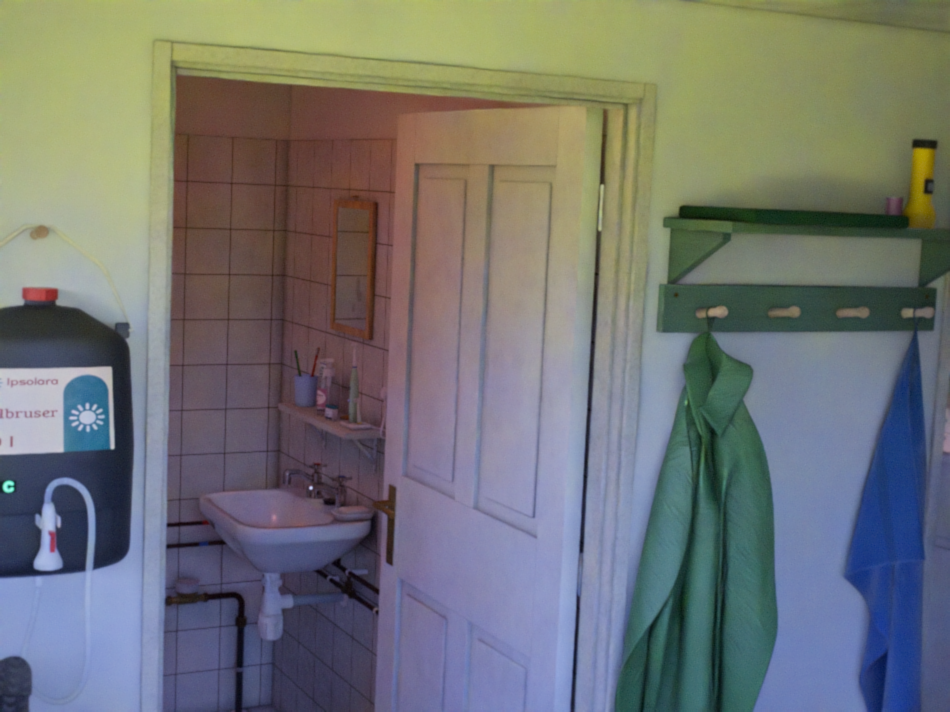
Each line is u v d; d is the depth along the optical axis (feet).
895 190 10.296
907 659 10.249
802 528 10.297
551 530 9.947
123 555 7.795
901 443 10.269
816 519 10.346
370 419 14.187
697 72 9.409
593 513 9.680
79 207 7.731
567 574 9.865
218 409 16.098
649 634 9.577
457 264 11.182
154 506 8.083
